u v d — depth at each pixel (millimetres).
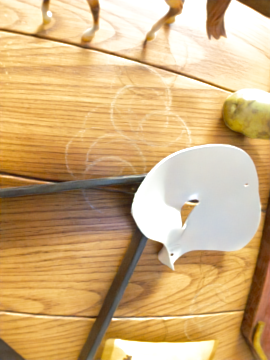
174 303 265
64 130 226
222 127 275
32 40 213
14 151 213
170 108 256
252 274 297
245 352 303
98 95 234
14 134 213
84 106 230
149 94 248
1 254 212
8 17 205
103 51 235
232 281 288
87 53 229
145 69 246
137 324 253
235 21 279
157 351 234
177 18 255
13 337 215
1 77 207
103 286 241
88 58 229
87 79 230
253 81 288
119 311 247
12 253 215
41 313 224
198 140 266
